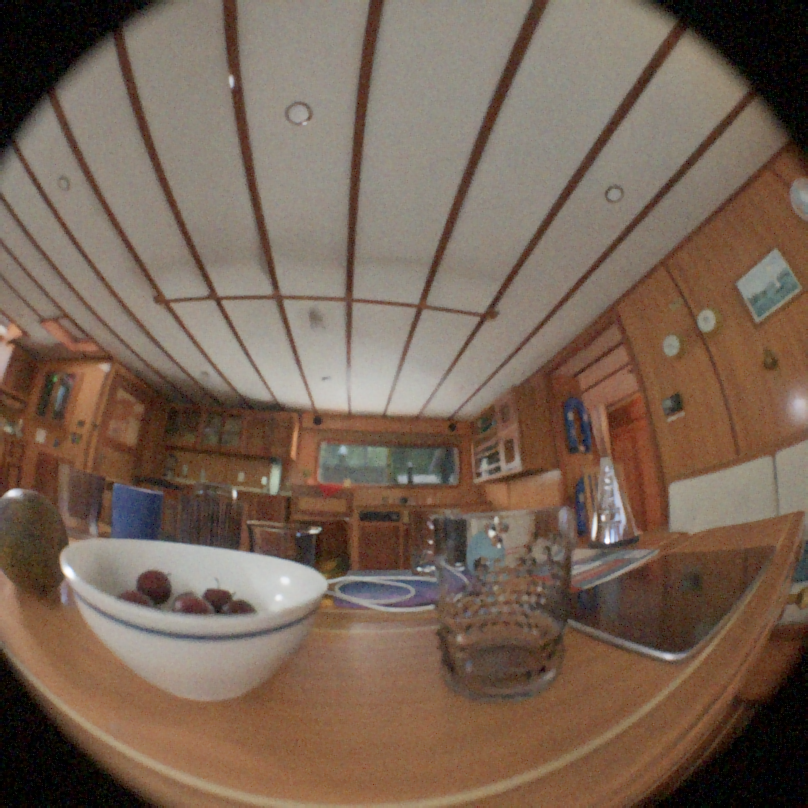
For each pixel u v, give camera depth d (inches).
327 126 27.32
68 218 23.59
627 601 5.87
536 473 96.74
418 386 114.88
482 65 17.86
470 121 26.63
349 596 10.10
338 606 9.37
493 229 46.23
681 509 36.16
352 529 114.96
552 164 31.11
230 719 2.20
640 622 4.32
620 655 3.59
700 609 3.37
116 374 81.38
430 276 58.43
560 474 82.74
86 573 2.70
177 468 123.14
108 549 3.86
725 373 31.02
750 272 21.70
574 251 48.28
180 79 12.96
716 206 24.21
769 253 16.07
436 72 19.68
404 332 79.93
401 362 94.95
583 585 8.89
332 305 68.06
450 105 24.48
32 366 59.35
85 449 64.46
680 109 12.14
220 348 83.28
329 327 76.82
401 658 5.48
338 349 87.94
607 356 87.96
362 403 132.42
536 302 65.46
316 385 113.11
